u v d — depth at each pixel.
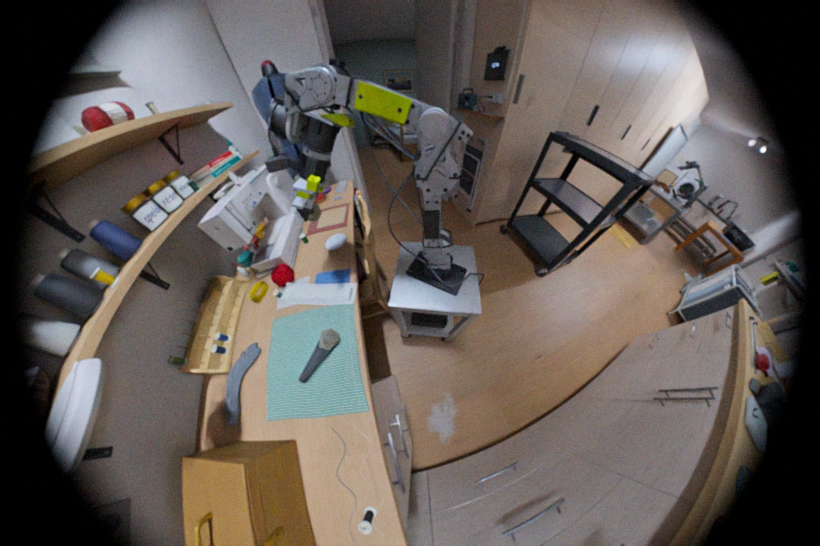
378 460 0.239
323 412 0.291
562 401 0.746
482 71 0.727
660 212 2.174
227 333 0.381
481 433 0.726
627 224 1.789
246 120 0.600
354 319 0.420
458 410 0.817
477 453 0.602
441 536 0.220
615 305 1.054
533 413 0.743
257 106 0.508
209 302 0.369
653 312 0.933
